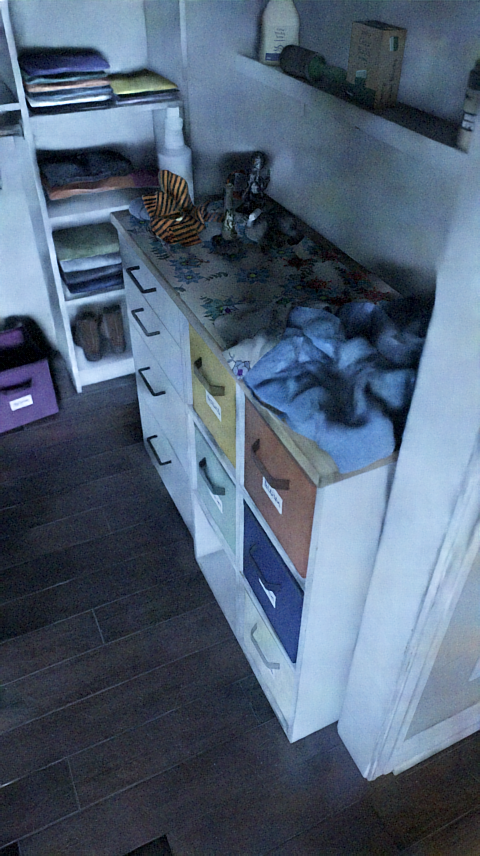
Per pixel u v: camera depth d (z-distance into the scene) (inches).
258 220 59.25
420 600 41.27
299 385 42.46
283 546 48.38
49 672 67.30
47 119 78.54
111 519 83.53
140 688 66.03
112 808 57.45
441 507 36.31
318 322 44.18
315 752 61.27
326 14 53.14
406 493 39.28
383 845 55.38
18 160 91.99
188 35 79.06
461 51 41.47
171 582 76.07
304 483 41.35
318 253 59.91
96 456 92.68
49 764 60.29
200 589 75.34
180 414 65.47
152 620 72.13
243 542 58.24
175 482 76.65
